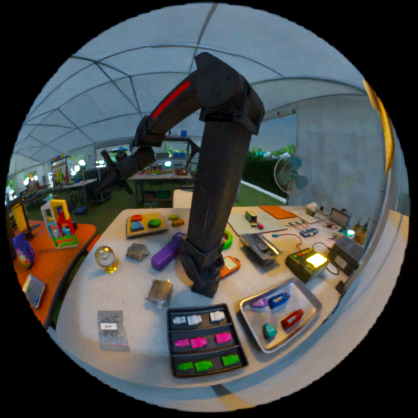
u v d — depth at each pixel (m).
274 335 0.128
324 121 0.739
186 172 2.098
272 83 1.311
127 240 0.387
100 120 2.539
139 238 0.411
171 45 0.527
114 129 3.418
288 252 0.385
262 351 0.093
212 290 0.228
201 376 0.056
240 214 0.672
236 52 0.719
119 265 0.275
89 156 3.912
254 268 0.323
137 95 2.184
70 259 0.210
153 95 2.361
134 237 0.411
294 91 0.975
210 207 0.156
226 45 0.576
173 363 0.080
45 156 2.093
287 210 0.825
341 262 0.245
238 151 0.130
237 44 0.507
